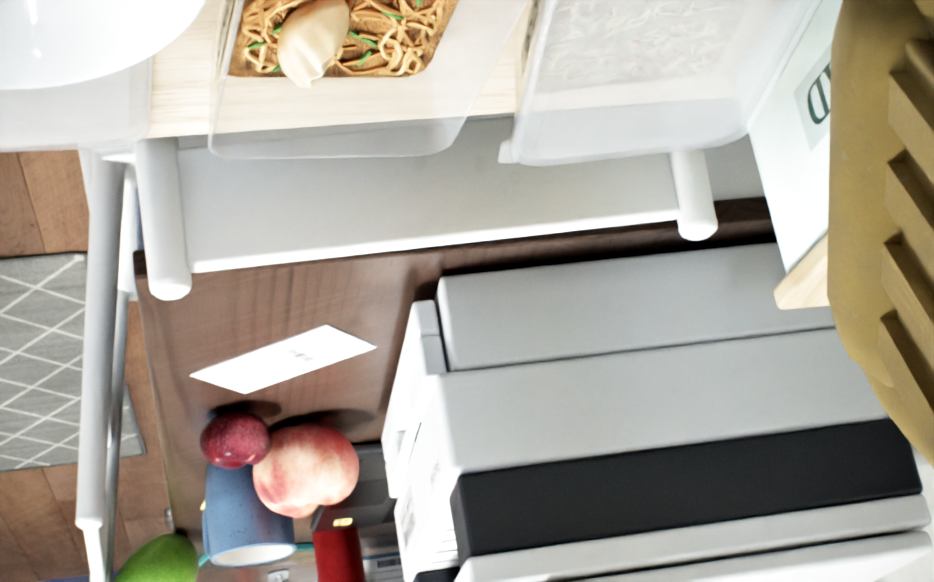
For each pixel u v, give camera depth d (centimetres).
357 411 128.8
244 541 130.2
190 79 71.3
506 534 94.5
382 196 84.0
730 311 103.1
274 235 82.5
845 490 98.8
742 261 104.8
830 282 8.4
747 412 100.2
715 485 97.7
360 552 167.5
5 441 345.6
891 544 97.9
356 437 136.2
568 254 102.9
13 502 396.4
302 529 167.0
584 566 94.4
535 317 100.9
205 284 97.1
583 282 102.5
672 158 86.7
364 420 131.6
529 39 66.5
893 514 98.6
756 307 103.5
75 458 366.8
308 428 126.5
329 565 165.1
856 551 97.4
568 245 101.3
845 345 8.5
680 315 102.5
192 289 97.5
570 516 95.6
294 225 82.8
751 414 100.1
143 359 312.0
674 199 86.2
